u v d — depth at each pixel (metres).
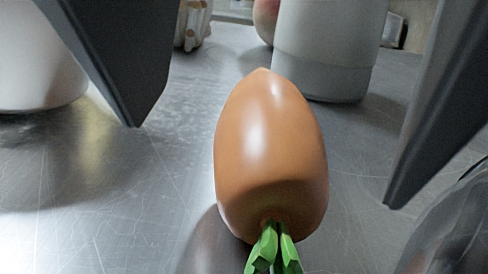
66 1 0.055
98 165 0.183
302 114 0.155
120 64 0.069
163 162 0.194
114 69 0.068
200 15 0.385
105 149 0.198
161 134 0.222
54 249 0.131
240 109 0.157
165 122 0.237
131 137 0.213
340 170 0.212
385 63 0.482
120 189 0.169
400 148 0.058
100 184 0.170
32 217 0.143
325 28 0.289
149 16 0.072
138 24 0.070
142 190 0.170
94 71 0.066
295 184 0.129
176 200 0.167
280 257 0.124
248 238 0.139
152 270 0.129
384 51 0.557
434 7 0.851
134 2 0.068
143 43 0.073
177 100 0.272
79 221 0.146
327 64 0.297
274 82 0.174
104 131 0.215
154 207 0.161
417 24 0.932
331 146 0.238
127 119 0.077
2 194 0.152
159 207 0.161
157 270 0.130
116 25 0.065
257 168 0.131
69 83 0.217
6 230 0.135
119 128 0.221
